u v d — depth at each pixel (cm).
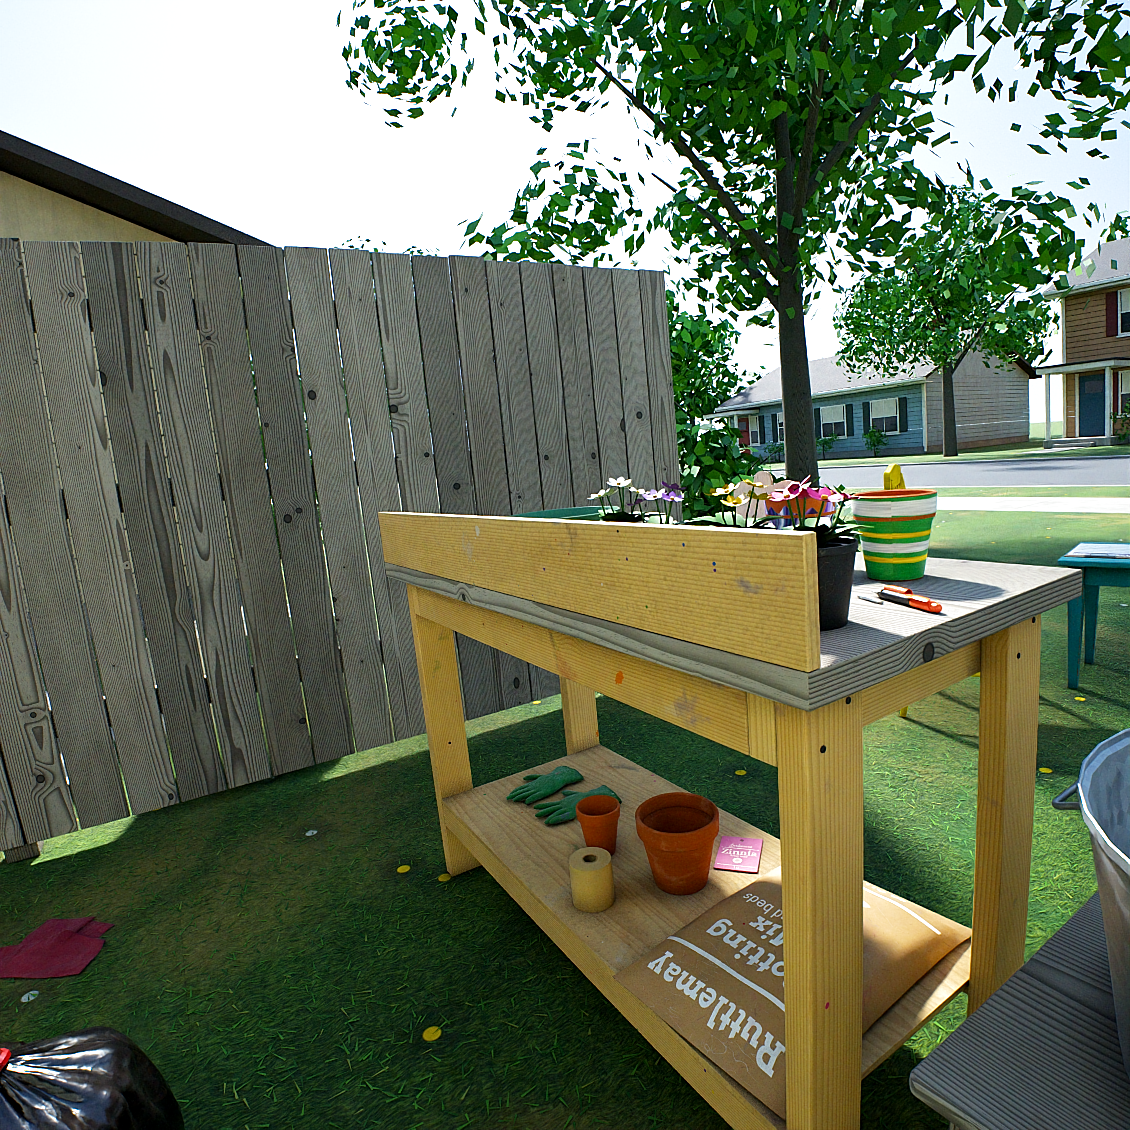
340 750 242.5
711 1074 86.8
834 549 67.7
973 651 86.4
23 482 187.4
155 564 207.2
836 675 60.1
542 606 97.8
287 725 232.2
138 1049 85.3
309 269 223.1
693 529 67.7
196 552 213.1
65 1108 71.4
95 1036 83.2
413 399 245.7
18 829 192.8
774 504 102.3
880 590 81.1
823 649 64.1
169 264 201.7
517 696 278.6
